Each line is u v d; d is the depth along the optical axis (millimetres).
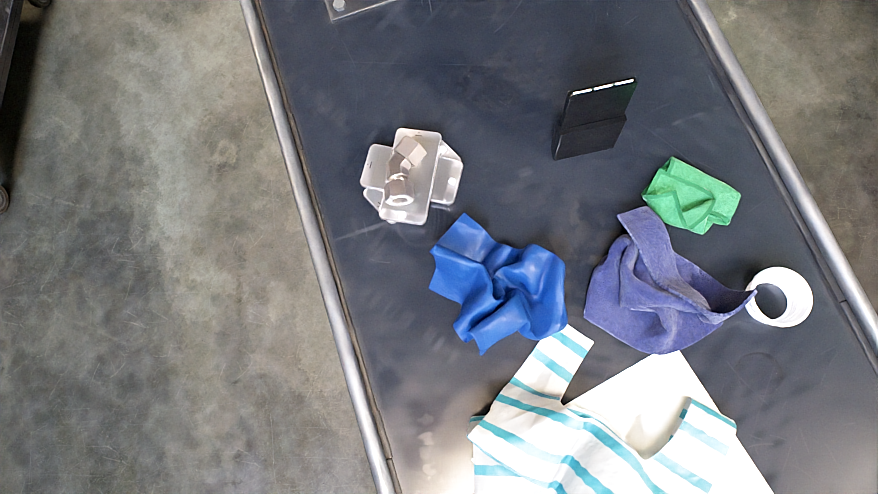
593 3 879
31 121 1873
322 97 877
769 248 765
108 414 1613
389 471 731
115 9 1956
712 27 827
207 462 1558
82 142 1837
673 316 740
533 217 803
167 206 1757
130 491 1555
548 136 831
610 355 748
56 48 1936
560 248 788
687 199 778
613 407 731
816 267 754
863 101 1657
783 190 779
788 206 774
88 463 1583
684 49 847
